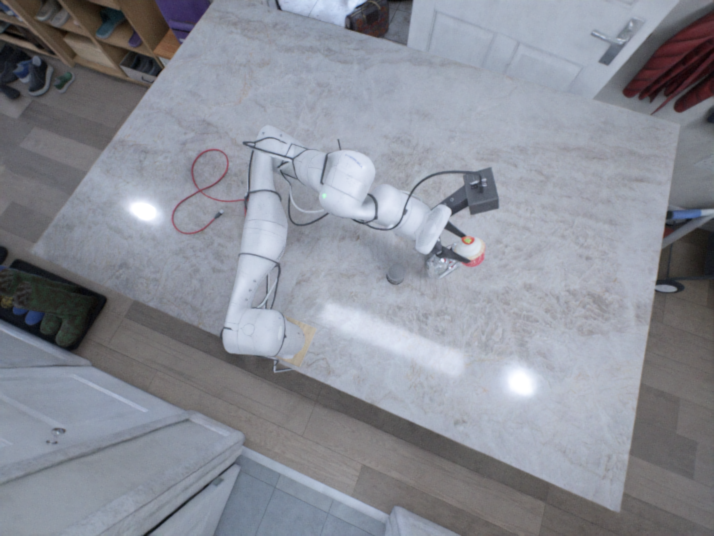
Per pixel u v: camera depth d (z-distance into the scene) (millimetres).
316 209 1011
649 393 1655
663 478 1546
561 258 948
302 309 921
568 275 933
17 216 2026
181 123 1117
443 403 842
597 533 1489
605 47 1107
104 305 1849
